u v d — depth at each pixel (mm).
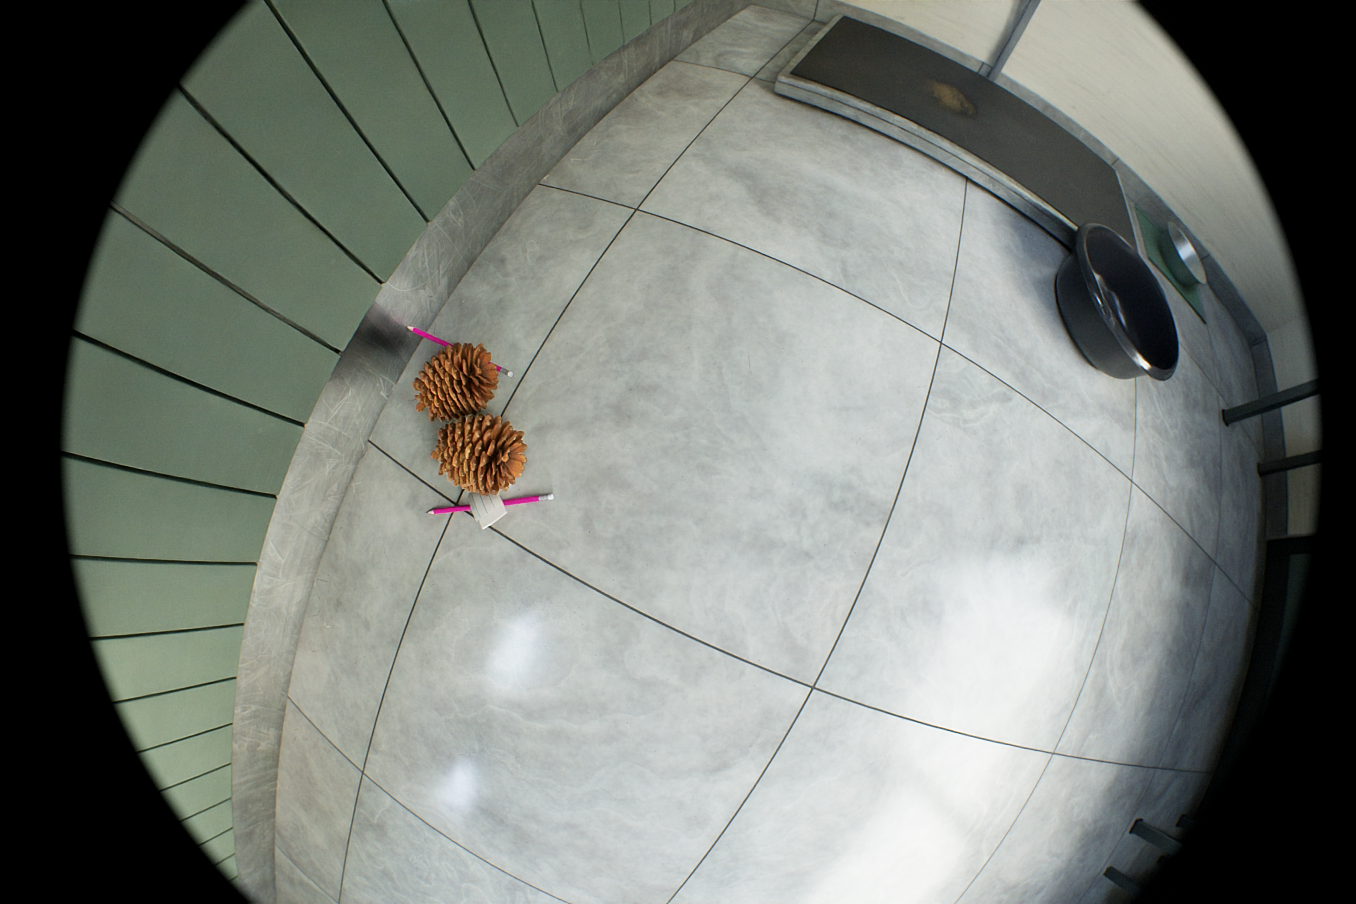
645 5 468
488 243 550
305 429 367
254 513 309
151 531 169
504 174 494
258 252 218
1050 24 397
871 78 577
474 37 284
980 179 563
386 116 266
